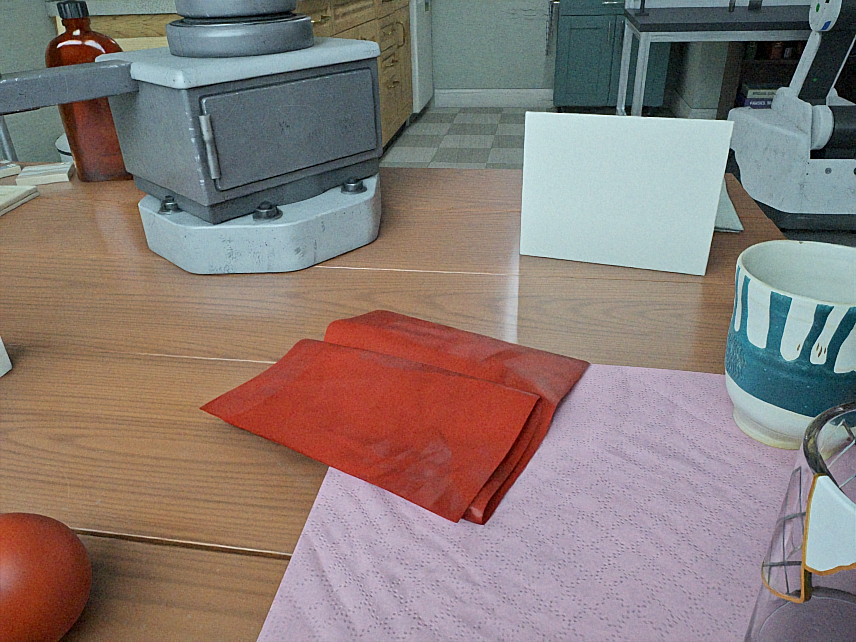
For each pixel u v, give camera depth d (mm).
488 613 279
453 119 4443
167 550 316
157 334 501
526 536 315
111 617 285
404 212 718
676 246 553
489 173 833
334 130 614
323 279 576
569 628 272
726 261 581
